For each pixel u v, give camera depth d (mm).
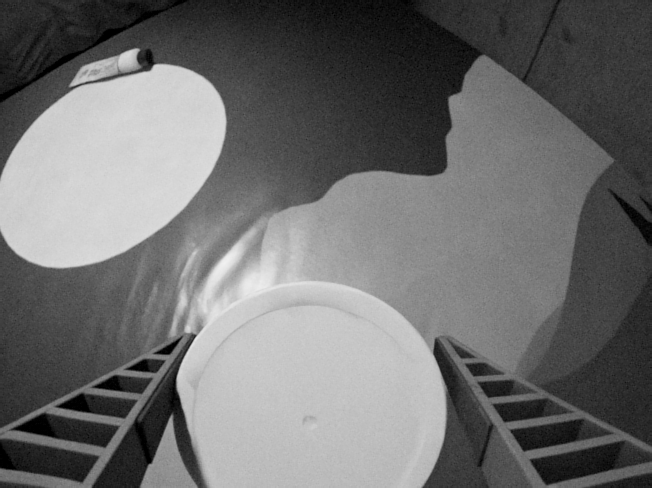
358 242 428
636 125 998
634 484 61
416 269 414
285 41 590
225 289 404
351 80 544
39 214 449
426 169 472
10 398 344
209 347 105
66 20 556
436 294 401
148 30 627
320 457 102
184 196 456
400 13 631
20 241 431
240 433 102
